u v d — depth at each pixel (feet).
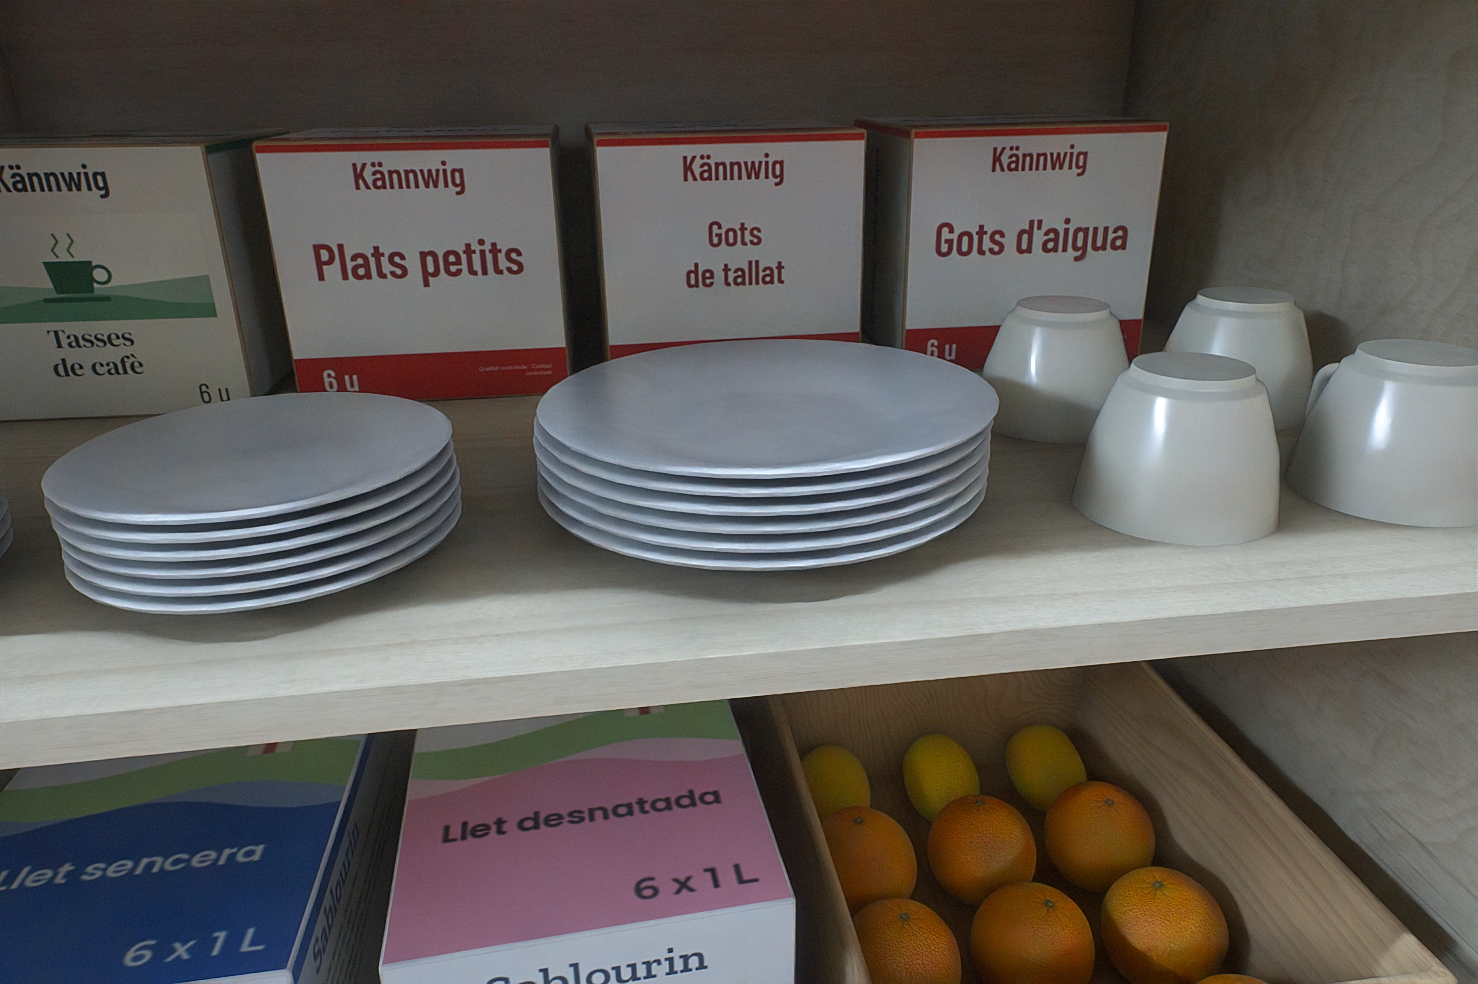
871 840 2.358
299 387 2.042
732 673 1.178
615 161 1.969
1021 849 2.386
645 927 1.602
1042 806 2.727
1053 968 2.093
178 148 1.854
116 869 1.733
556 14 2.475
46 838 1.807
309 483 1.330
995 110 2.703
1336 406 1.528
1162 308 2.622
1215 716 2.514
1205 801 2.341
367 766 2.060
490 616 1.259
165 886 1.694
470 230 1.980
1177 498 1.409
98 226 1.886
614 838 1.779
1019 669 1.233
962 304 2.180
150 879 1.710
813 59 2.594
